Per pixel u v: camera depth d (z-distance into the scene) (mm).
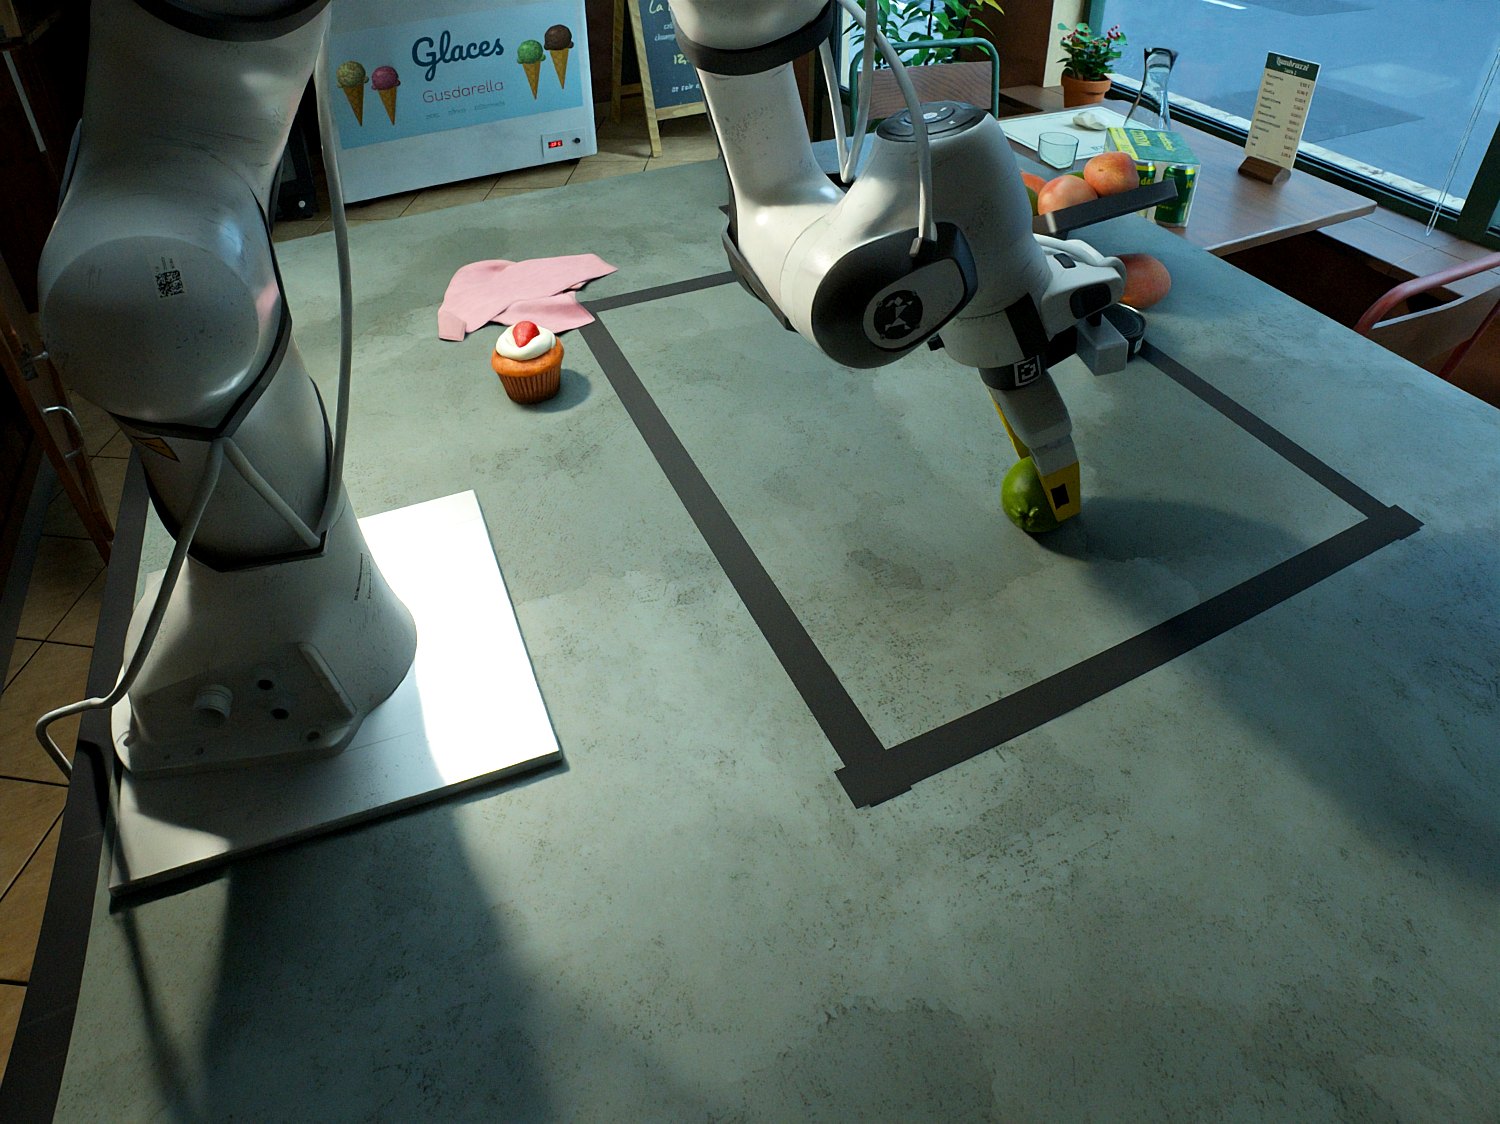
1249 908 473
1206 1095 400
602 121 4445
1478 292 1241
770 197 630
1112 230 1245
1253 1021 425
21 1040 434
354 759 569
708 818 545
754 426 888
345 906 495
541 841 532
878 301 542
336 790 549
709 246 1227
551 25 3509
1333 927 461
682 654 656
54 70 2967
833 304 547
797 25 499
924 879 504
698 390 942
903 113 576
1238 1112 394
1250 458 816
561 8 3492
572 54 3602
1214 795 535
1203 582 690
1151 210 1514
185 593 551
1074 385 928
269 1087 414
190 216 385
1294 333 1002
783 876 510
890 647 655
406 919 489
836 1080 415
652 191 1397
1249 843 506
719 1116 403
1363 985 436
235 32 380
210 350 383
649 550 749
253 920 485
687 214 1319
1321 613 653
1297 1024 423
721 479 822
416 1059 426
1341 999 431
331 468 530
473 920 489
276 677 550
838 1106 405
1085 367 956
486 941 479
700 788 563
